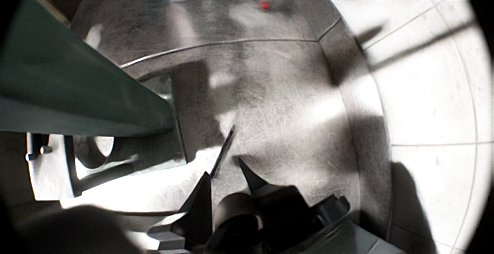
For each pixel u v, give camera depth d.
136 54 0.164
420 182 0.091
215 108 0.178
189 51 0.183
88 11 0.145
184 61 0.179
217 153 0.170
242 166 0.117
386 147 0.150
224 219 0.112
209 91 0.180
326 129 0.212
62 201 0.094
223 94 0.183
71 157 0.052
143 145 0.141
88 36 0.144
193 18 0.193
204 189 0.115
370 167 0.185
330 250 0.148
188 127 0.168
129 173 0.122
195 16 0.194
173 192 0.151
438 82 0.059
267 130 0.189
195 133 0.168
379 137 0.162
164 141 0.148
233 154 0.174
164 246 0.061
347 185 0.208
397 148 0.135
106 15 0.157
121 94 0.061
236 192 0.167
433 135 0.075
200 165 0.164
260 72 0.201
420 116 0.093
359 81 0.181
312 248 0.169
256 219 0.157
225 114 0.180
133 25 0.168
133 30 0.168
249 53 0.202
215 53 0.191
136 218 0.125
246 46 0.203
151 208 0.140
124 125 0.068
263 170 0.179
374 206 0.171
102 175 0.082
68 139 0.052
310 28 0.248
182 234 0.065
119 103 0.059
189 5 0.196
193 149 0.165
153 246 0.099
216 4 0.207
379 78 0.149
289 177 0.185
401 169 0.127
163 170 0.144
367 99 0.174
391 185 0.139
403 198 0.117
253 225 0.154
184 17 0.190
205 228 0.089
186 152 0.162
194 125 0.170
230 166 0.171
